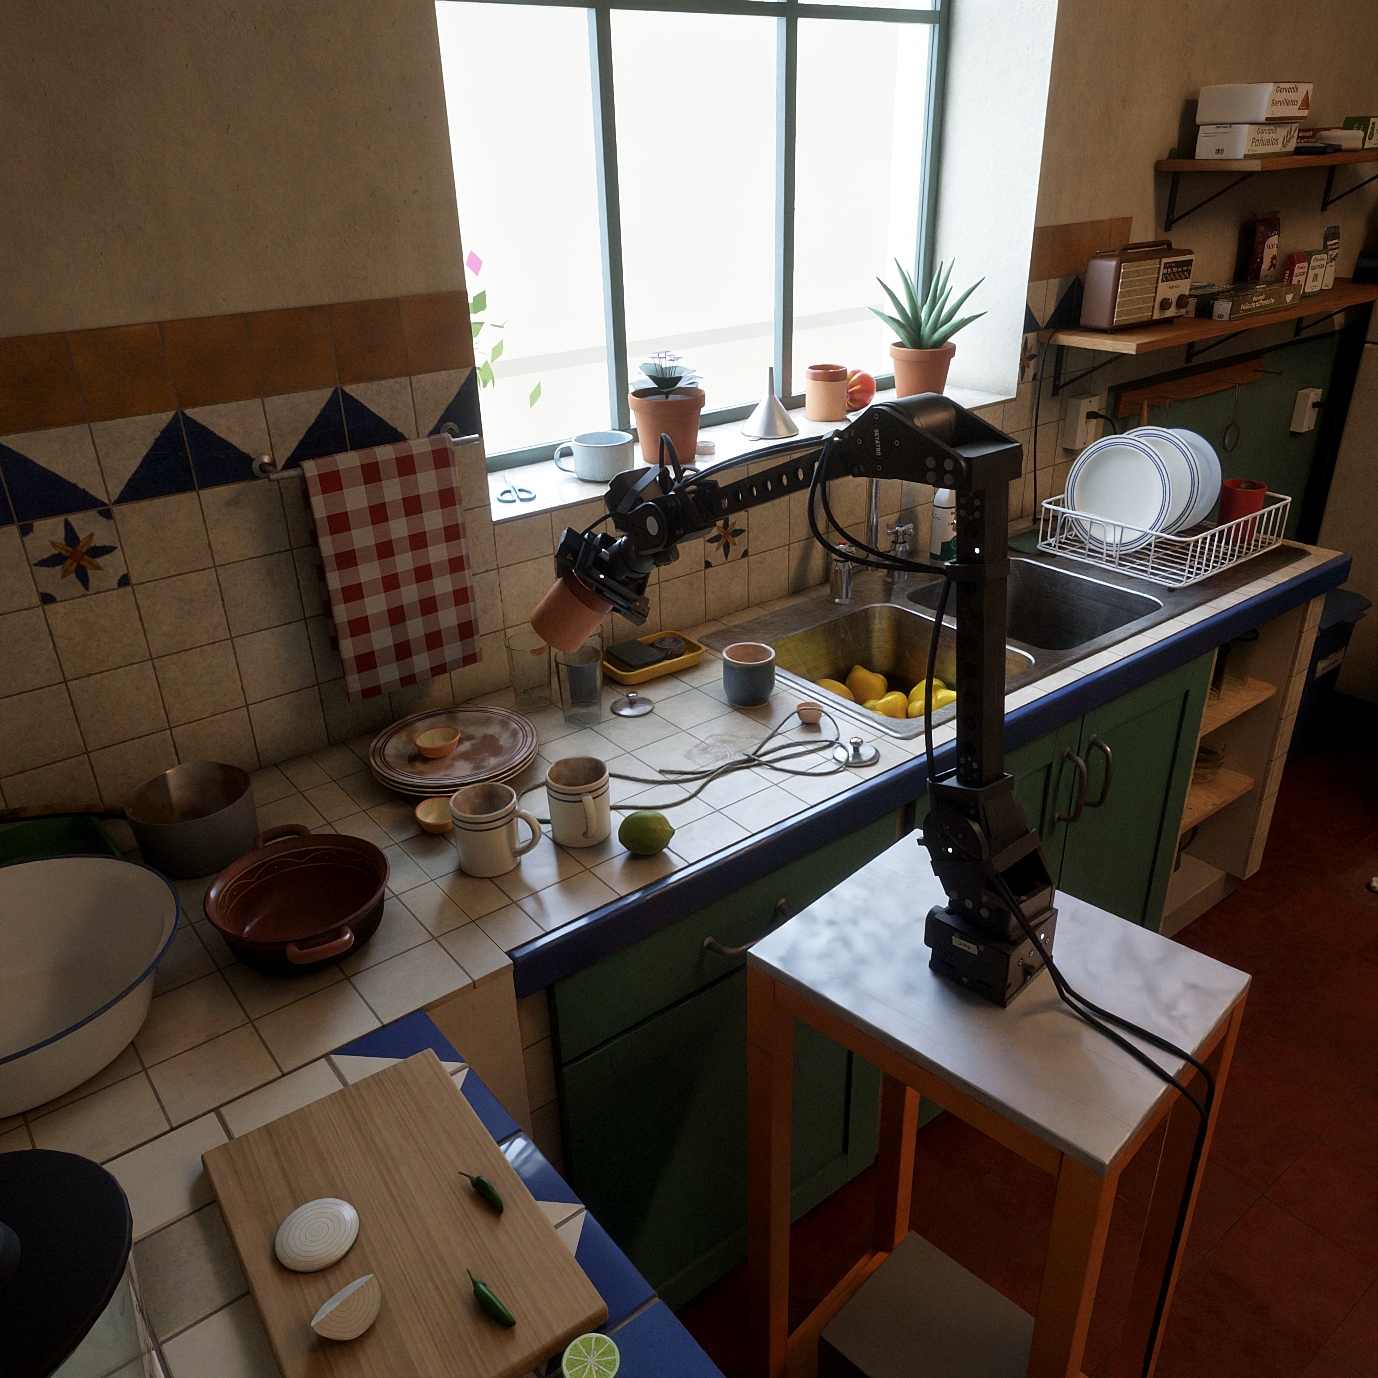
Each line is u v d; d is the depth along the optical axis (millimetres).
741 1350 1766
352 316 1506
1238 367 2962
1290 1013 2399
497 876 1388
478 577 1762
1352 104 2896
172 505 1446
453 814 1357
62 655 1425
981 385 2512
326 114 1404
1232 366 2941
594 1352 817
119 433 1380
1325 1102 2180
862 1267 1660
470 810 1416
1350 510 3338
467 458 1681
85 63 1238
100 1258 501
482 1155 984
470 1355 823
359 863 1331
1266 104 2315
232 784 1497
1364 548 3339
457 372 1625
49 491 1354
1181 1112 1211
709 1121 1619
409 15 1425
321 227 1445
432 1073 1072
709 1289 1860
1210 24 2427
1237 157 2366
